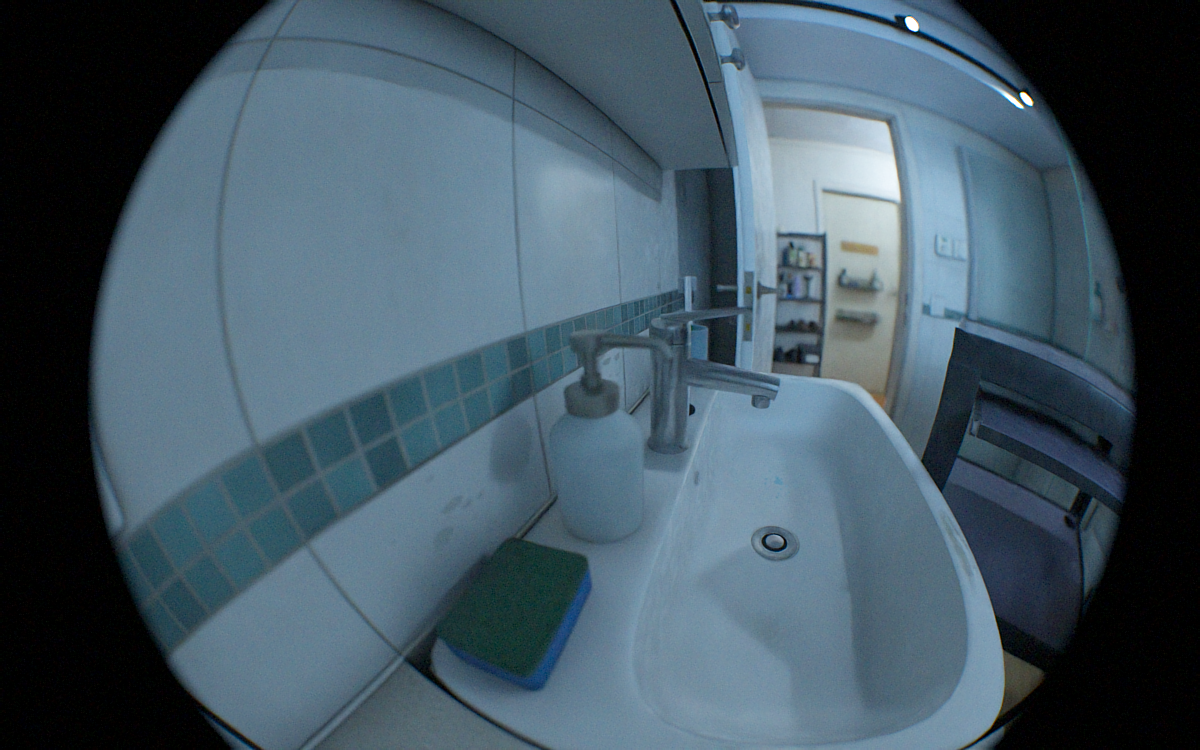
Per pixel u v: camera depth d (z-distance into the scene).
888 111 0.682
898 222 1.958
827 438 0.550
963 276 0.824
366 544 0.127
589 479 0.221
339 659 0.091
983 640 0.061
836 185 2.060
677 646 0.254
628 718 0.111
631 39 0.155
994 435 0.190
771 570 0.339
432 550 0.171
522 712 0.112
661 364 0.338
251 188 0.051
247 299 0.067
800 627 0.251
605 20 0.128
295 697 0.050
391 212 0.125
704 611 0.296
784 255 2.447
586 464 0.216
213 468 0.054
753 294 0.698
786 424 0.599
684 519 0.335
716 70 0.196
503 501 0.238
